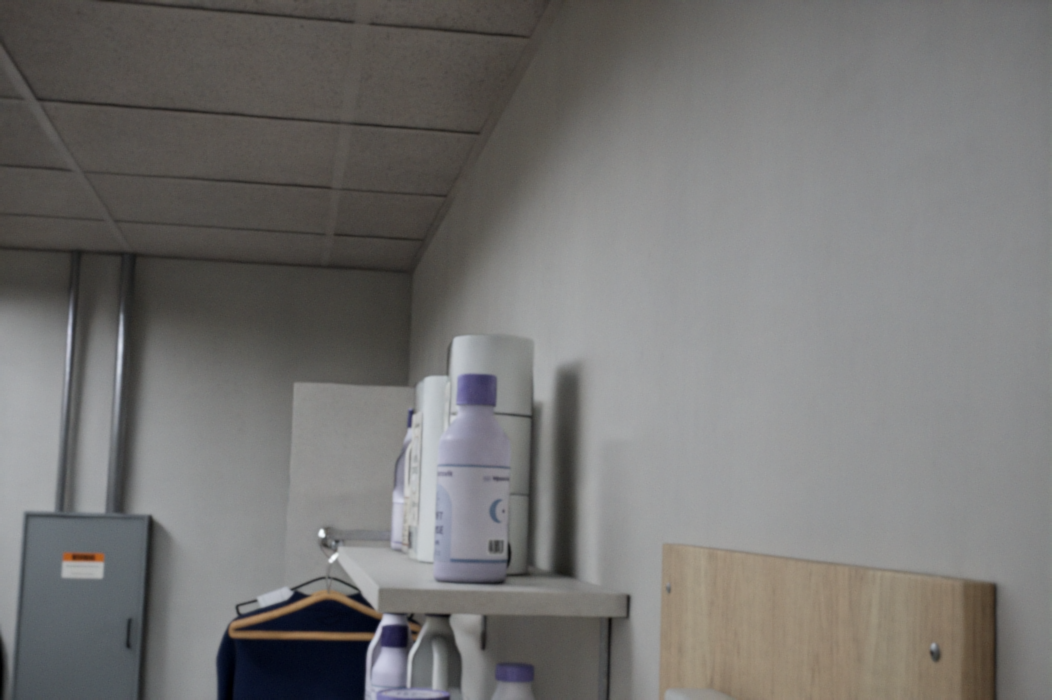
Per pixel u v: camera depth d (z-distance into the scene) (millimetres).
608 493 1638
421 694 2127
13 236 4226
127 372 4406
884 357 889
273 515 4489
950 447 794
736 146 1218
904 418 855
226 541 4457
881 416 889
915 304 848
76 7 2201
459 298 3263
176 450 4460
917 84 861
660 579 1392
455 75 2483
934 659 753
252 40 2330
